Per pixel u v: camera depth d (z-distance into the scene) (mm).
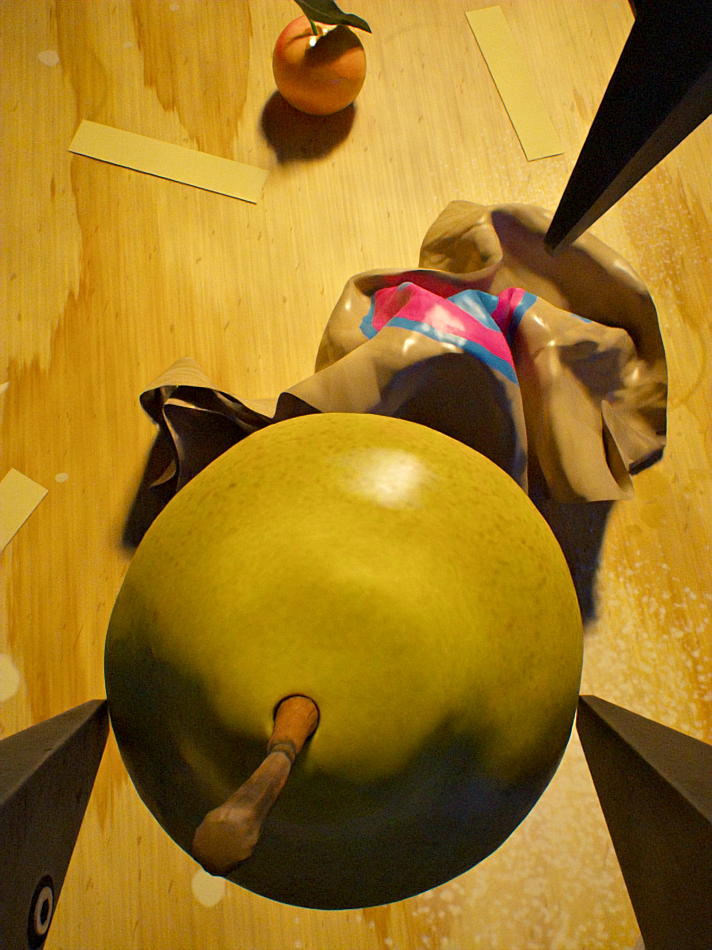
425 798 103
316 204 476
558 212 135
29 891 97
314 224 472
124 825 374
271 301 457
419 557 104
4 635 397
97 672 394
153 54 505
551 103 504
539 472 418
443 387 360
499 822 114
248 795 60
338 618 94
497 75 508
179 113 493
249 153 486
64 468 424
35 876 99
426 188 482
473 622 105
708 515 427
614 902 371
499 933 365
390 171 485
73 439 428
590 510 426
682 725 395
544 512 425
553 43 518
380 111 498
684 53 123
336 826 97
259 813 60
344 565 97
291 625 93
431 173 485
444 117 498
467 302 365
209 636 98
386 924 365
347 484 114
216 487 119
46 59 501
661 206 484
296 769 89
